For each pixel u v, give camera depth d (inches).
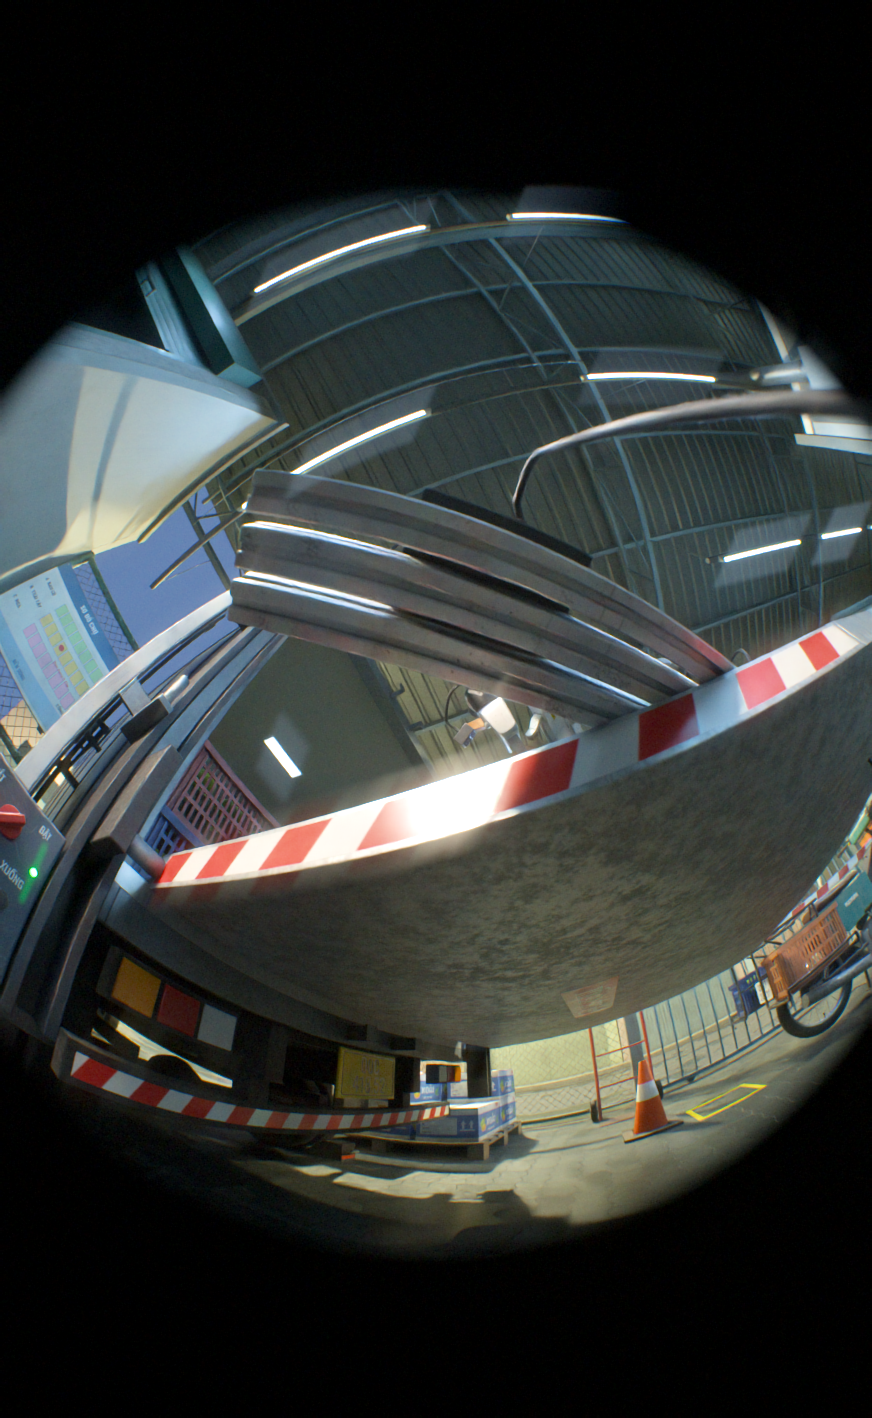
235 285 55.45
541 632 9.32
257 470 6.67
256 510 7.26
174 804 31.98
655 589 114.61
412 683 169.37
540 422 109.33
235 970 20.88
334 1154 28.45
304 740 93.08
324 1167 22.33
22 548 26.44
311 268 28.50
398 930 13.20
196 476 64.49
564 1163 20.45
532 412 107.26
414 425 114.20
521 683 10.16
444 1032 30.41
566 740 10.68
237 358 35.53
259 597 8.54
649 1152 13.84
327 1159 26.64
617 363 85.31
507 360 93.13
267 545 7.80
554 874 10.98
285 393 104.00
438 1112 33.75
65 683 44.82
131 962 13.07
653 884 12.05
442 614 8.90
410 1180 20.59
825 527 94.36
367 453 120.79
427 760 96.20
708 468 104.25
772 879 14.70
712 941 20.01
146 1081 8.81
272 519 135.21
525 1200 11.16
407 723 90.41
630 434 103.07
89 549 52.80
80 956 8.30
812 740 8.07
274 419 59.43
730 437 90.84
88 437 20.41
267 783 101.88
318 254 51.21
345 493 7.20
